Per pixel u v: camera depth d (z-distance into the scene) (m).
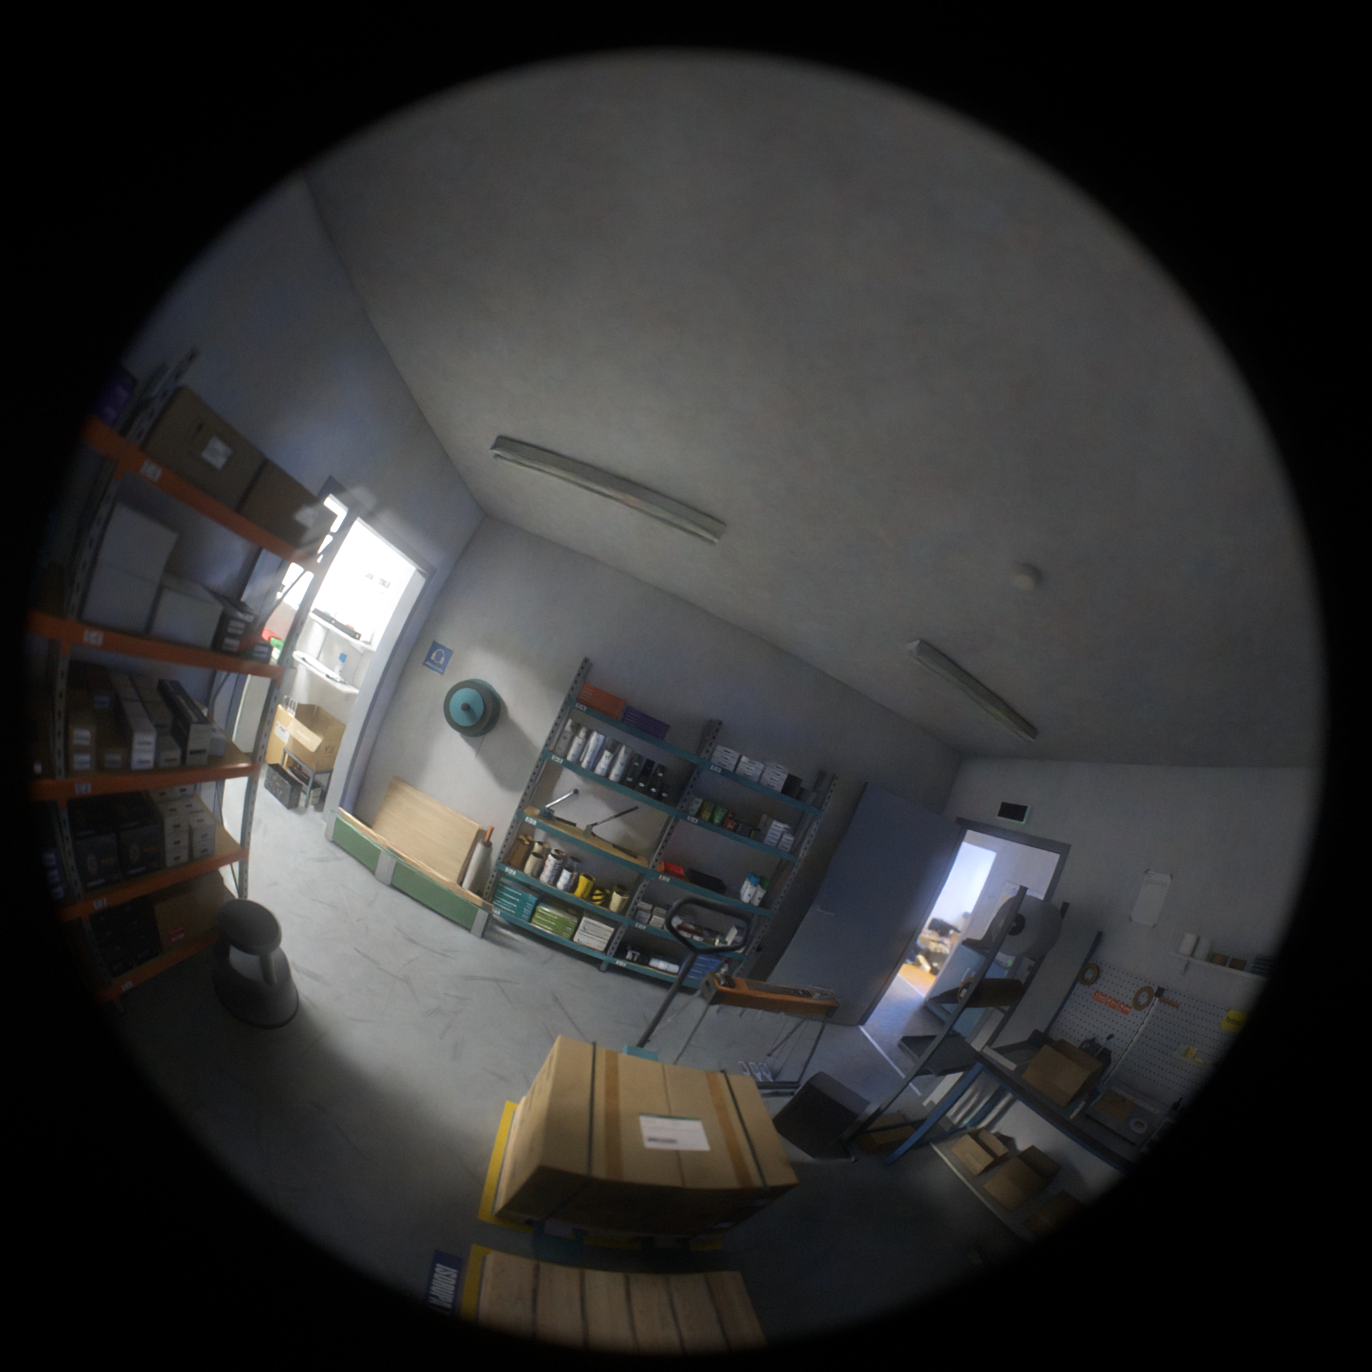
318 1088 0.527
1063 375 0.359
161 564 0.353
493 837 2.670
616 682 2.842
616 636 2.859
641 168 0.287
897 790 3.078
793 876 2.669
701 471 1.415
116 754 0.274
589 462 1.631
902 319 0.501
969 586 1.247
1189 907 0.592
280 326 0.436
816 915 2.699
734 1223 0.505
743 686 2.953
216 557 0.759
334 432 1.061
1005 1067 0.874
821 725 3.015
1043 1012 1.210
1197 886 0.593
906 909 2.726
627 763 2.617
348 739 2.303
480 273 0.635
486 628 2.744
